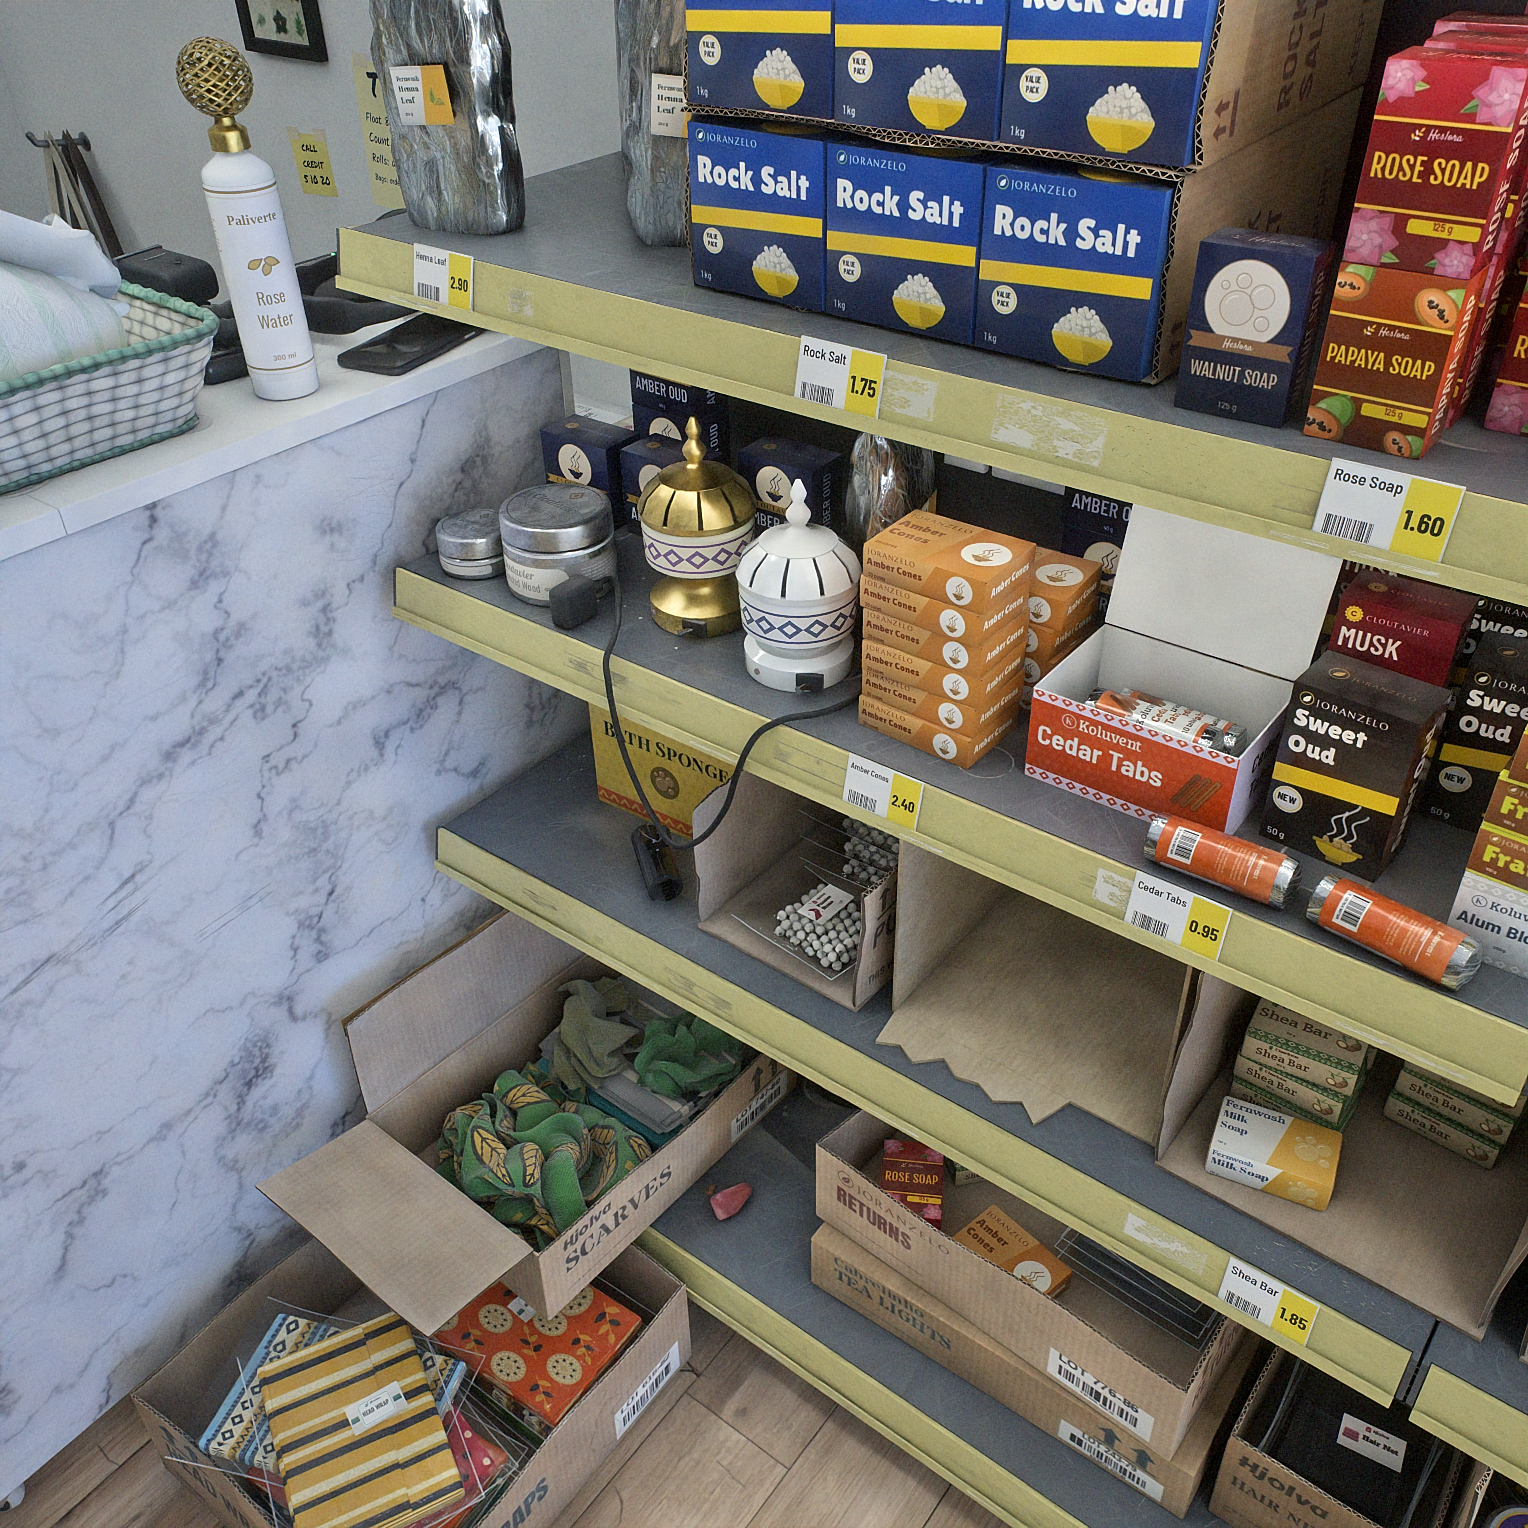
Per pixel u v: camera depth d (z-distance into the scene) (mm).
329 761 1363
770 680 1132
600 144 1574
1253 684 1008
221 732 1252
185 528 1155
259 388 1229
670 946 1332
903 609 1008
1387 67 671
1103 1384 1236
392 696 1399
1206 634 1016
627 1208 1460
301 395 1234
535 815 1502
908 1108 1193
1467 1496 1116
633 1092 1572
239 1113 1431
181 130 2034
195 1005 1336
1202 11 726
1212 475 776
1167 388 837
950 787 1024
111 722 1162
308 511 1244
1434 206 686
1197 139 762
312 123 1854
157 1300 1432
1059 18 769
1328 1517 1164
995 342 881
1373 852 918
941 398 861
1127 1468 1275
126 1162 1337
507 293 1052
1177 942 930
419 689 1425
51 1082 1239
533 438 1431
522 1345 1472
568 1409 1421
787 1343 1424
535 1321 1494
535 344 1384
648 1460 1447
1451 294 699
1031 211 827
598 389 1760
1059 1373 1274
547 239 1121
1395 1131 1136
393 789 1444
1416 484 714
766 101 901
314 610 1286
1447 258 693
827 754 1065
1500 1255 1043
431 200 1130
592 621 1232
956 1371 1370
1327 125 916
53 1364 1354
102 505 1088
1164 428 784
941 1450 1333
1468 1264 1037
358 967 1495
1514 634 990
